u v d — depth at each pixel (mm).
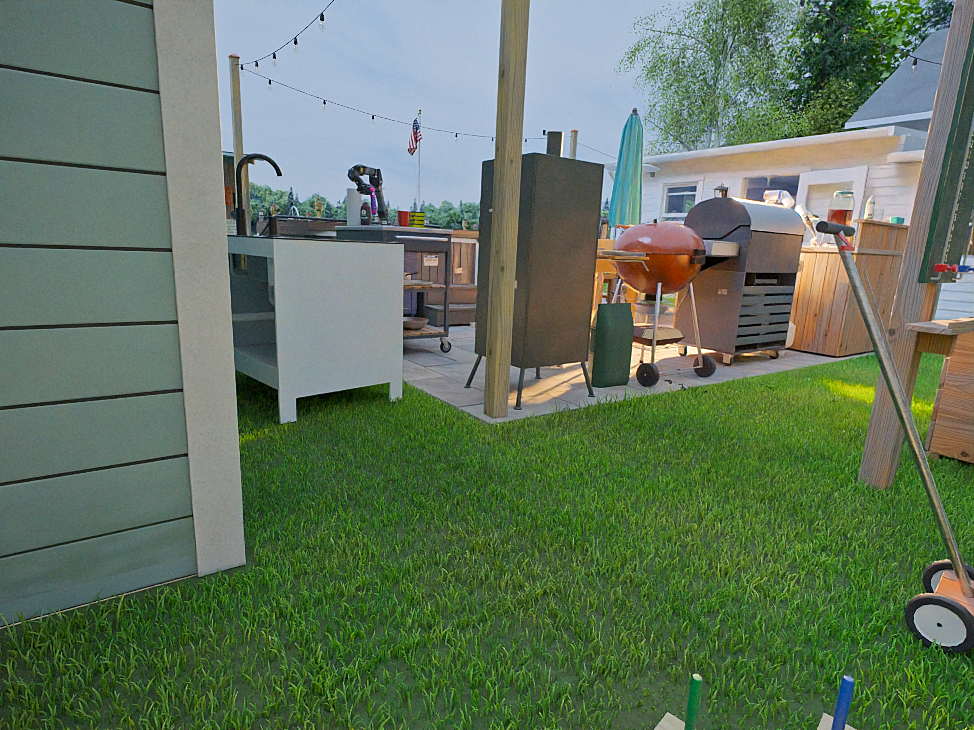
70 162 1036
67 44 1001
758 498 1844
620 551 1502
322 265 2397
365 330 2612
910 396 1927
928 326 1716
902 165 6982
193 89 1110
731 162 8824
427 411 2644
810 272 4766
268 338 3288
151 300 1157
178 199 1133
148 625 1129
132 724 896
